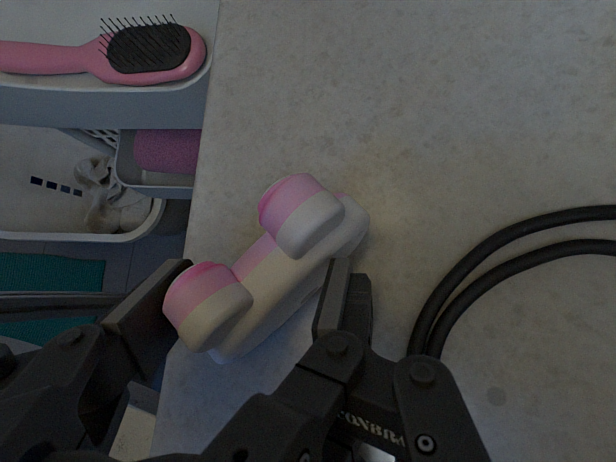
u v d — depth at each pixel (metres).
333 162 0.169
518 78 0.161
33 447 0.075
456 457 0.059
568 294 0.143
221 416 0.158
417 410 0.067
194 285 0.111
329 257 0.124
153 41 0.385
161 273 0.122
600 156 0.150
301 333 0.158
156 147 0.630
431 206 0.158
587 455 0.134
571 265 0.144
